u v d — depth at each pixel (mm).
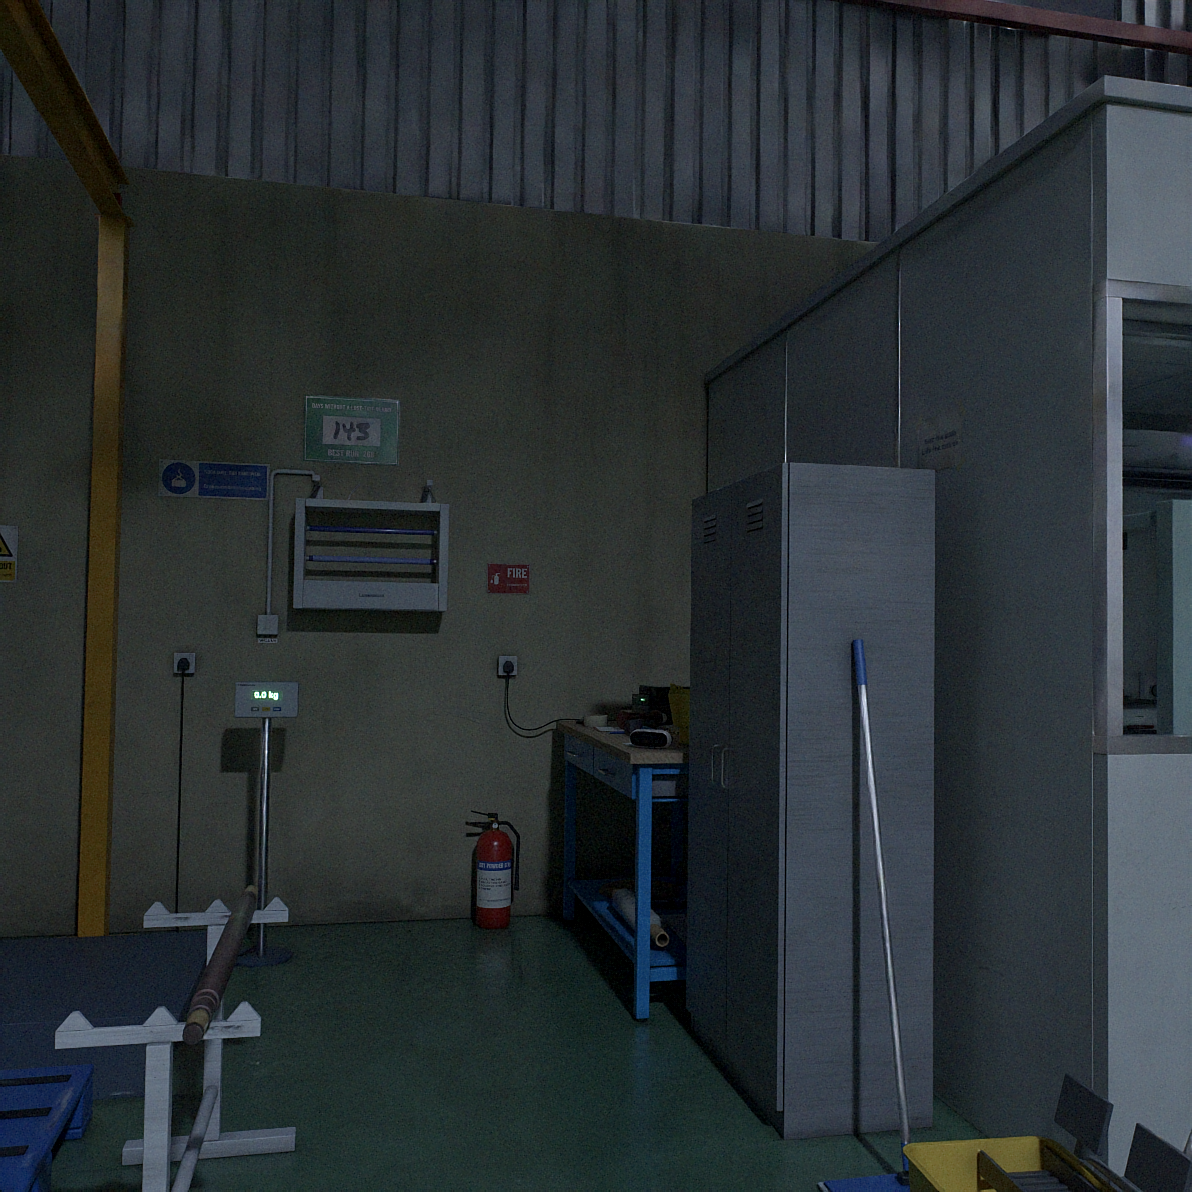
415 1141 2771
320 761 4848
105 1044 1902
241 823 4767
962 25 5799
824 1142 2797
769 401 4475
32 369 4637
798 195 5563
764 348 4543
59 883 4600
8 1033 3304
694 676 3565
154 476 4731
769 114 5541
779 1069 2809
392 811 4910
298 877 4812
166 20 4914
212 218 4817
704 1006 3393
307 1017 3655
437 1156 2693
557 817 5073
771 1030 2850
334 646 4876
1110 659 2428
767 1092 2868
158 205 4769
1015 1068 2728
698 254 5308
